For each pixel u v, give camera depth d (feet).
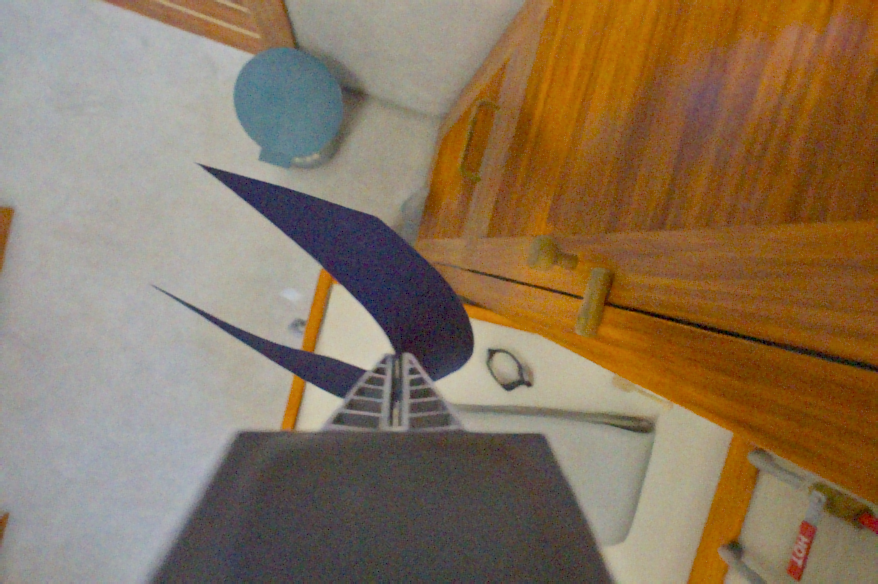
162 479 4.611
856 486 0.448
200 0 4.205
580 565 0.234
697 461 2.252
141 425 4.517
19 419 4.317
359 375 1.183
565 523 0.260
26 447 4.354
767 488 2.083
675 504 2.256
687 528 2.285
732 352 0.619
